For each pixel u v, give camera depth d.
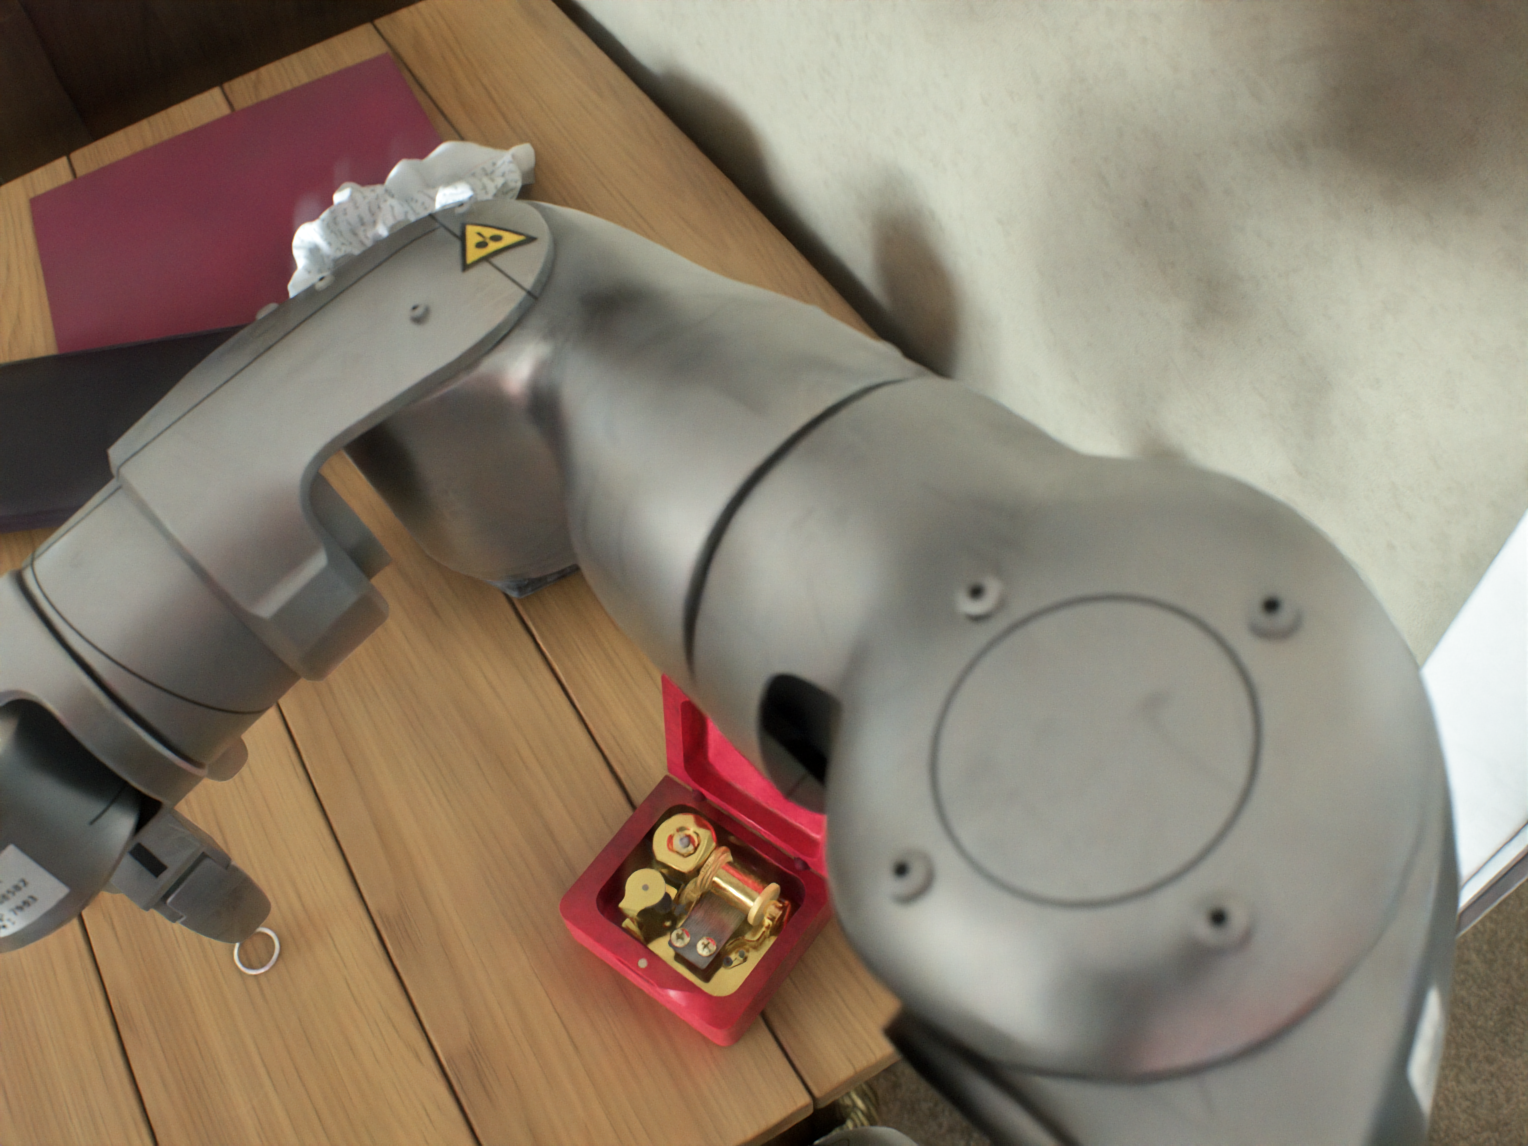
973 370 0.656
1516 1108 1.118
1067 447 0.178
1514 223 0.325
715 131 0.803
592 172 0.791
